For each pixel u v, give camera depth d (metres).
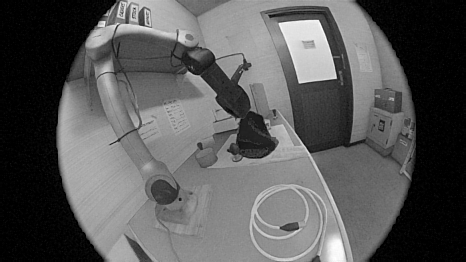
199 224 0.161
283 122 0.622
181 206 0.188
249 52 0.935
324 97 0.963
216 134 0.817
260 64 0.973
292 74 0.967
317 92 0.970
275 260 0.079
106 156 0.172
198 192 0.259
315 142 1.236
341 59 0.643
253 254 0.098
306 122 1.169
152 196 0.131
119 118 0.109
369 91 0.603
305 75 0.935
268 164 0.313
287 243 0.099
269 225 0.136
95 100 0.133
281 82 1.004
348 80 0.699
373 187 0.382
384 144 0.462
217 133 0.810
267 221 0.151
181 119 0.573
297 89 1.026
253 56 0.947
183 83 0.612
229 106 0.327
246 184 0.265
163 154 0.421
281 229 0.121
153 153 0.369
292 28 0.702
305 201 0.153
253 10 0.649
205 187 0.273
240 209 0.196
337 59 0.678
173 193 0.155
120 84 0.223
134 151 0.133
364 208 0.324
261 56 0.927
